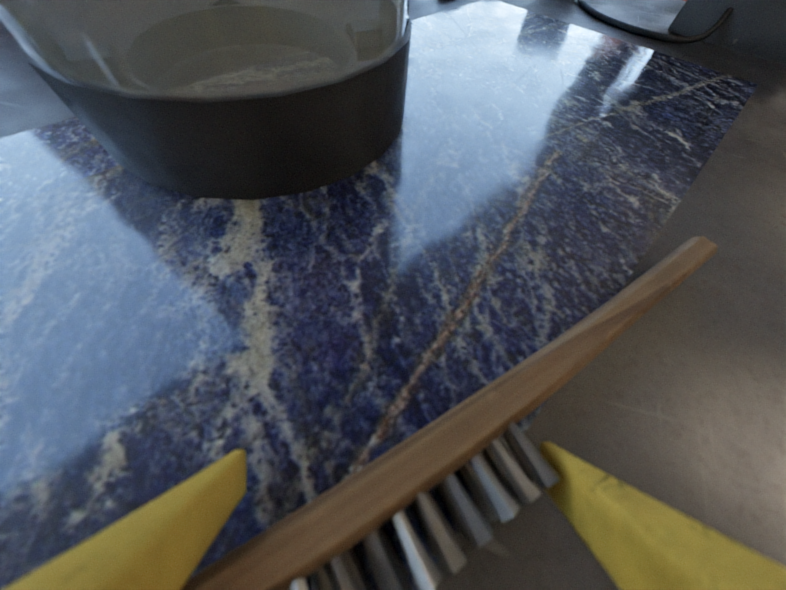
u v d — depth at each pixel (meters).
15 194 0.166
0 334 0.122
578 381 0.124
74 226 0.156
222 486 0.081
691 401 0.122
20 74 0.241
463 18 0.371
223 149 0.144
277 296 0.139
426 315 0.137
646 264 0.162
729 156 0.227
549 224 0.175
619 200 0.190
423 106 0.244
